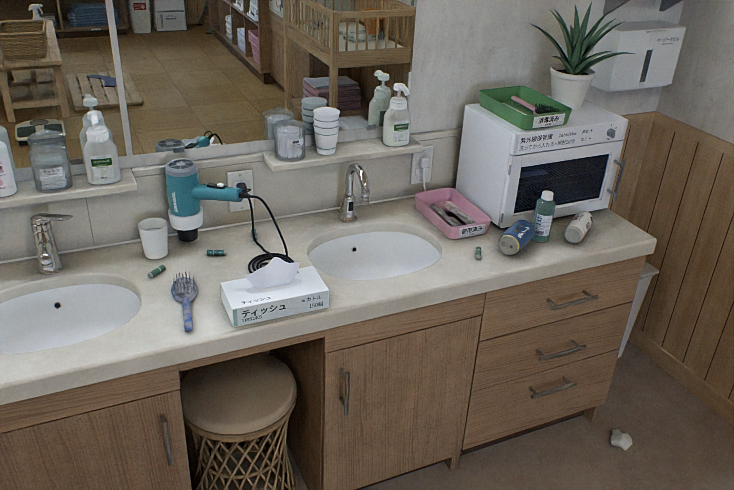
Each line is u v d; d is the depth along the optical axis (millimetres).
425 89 2048
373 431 1908
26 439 1454
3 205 1594
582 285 1991
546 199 1898
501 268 1823
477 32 2031
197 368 1933
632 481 2176
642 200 2630
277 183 1962
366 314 1665
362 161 2047
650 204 2597
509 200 1957
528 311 1945
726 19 2179
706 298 2434
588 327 2099
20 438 1446
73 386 1418
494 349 1960
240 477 1886
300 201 2022
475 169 2066
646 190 2603
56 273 1706
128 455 1588
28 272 1705
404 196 2173
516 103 2085
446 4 1946
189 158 1842
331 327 1637
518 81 2178
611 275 2026
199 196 1751
